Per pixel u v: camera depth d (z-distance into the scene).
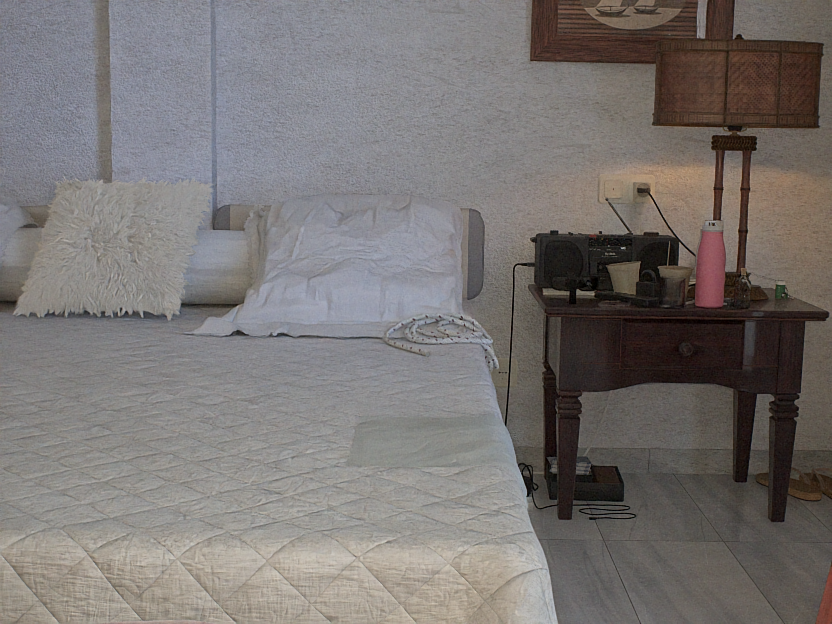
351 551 1.205
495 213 3.270
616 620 2.309
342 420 1.765
